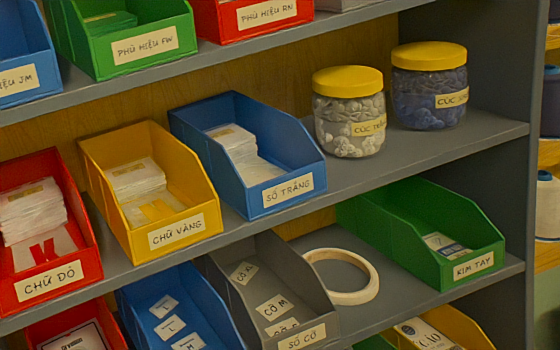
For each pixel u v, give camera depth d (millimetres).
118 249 495
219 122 649
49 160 584
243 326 580
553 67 762
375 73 559
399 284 632
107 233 523
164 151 584
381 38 706
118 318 657
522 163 605
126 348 526
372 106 546
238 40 445
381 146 588
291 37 458
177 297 667
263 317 613
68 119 586
